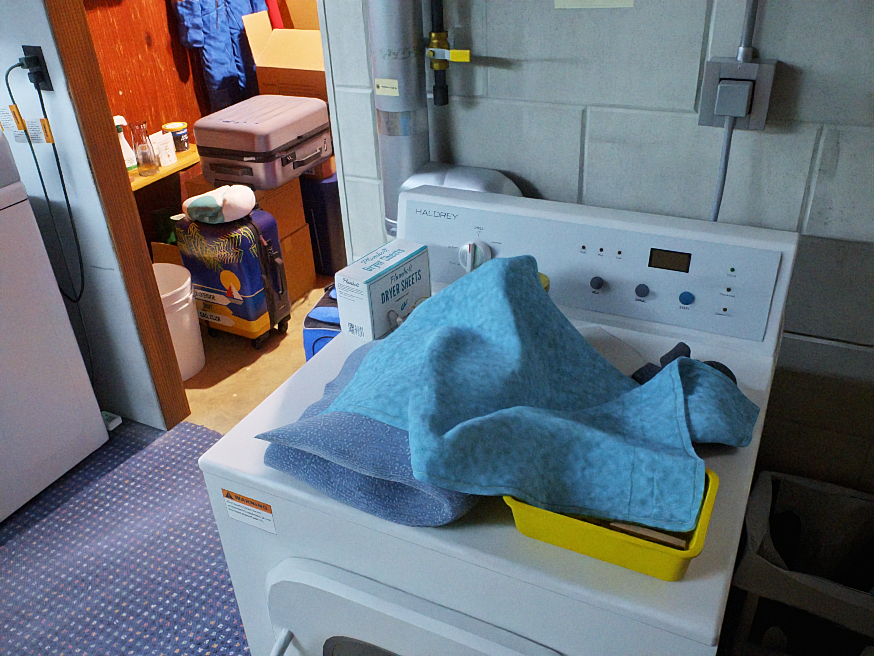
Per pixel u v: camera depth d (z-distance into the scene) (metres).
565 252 1.290
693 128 1.355
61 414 2.345
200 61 3.510
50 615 1.956
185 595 1.990
